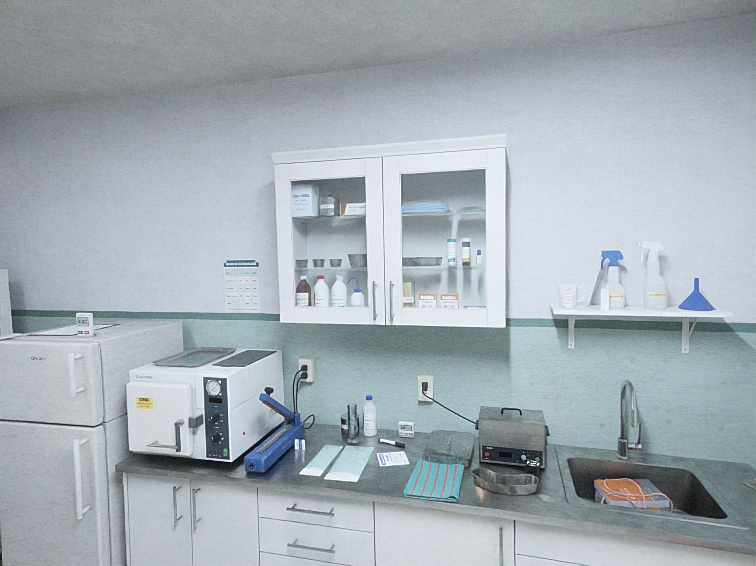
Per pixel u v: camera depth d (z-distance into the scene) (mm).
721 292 2016
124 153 2735
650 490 1914
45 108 2849
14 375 2208
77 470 2081
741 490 1827
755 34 1923
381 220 2040
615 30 2019
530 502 1745
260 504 2004
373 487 1869
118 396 2238
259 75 2418
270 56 2184
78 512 2093
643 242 1972
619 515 1662
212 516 2070
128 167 2735
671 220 2042
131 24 1872
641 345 2109
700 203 2011
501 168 1896
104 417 2176
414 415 2405
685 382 2077
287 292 2183
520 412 2066
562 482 1884
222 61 2235
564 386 2205
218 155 2581
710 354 2045
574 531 1679
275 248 2537
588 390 2180
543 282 2195
